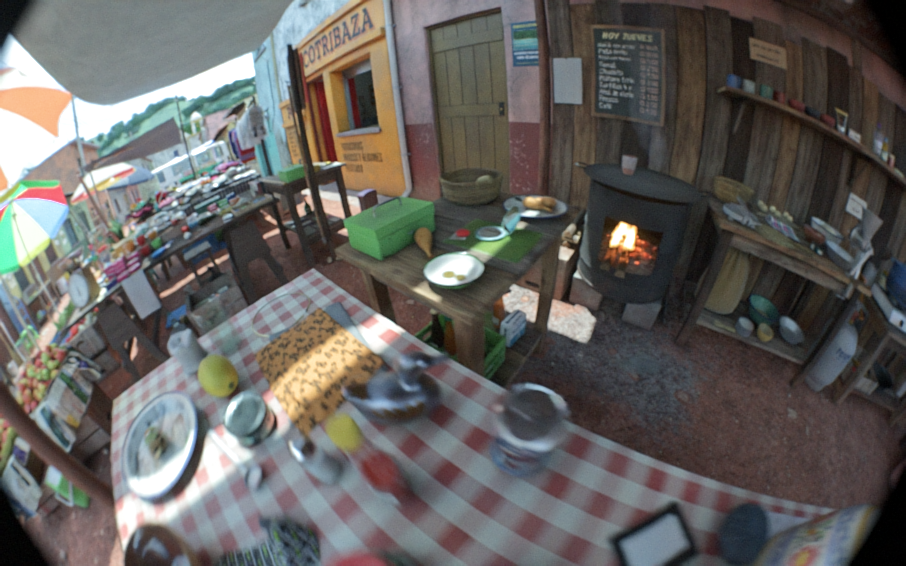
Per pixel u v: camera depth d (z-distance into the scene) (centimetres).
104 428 60.9
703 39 76.9
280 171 187.7
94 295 78.1
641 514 18.6
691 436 75.1
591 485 23.7
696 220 133.0
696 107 102.8
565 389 111.5
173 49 99.3
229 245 218.1
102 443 55.8
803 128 53.6
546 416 22.9
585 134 160.7
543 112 169.0
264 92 513.1
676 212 95.5
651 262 123.4
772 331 80.1
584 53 131.2
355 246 78.9
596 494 22.6
